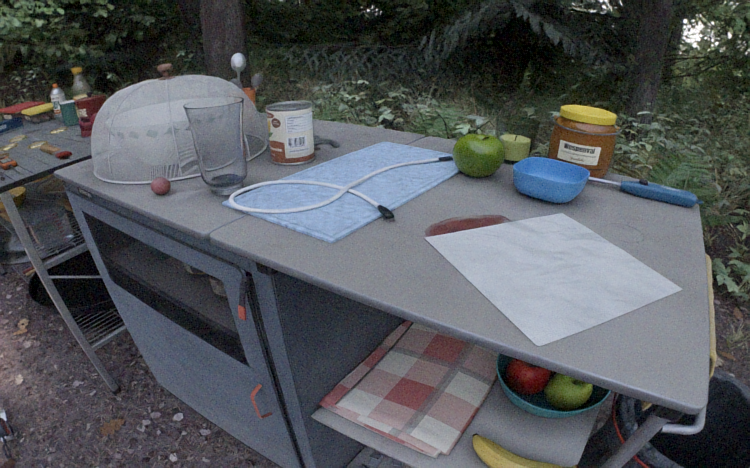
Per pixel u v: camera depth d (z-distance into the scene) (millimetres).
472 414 667
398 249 464
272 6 4800
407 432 625
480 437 605
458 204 568
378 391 710
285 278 505
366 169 672
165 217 535
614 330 342
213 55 3006
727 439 616
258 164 712
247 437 913
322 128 924
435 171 668
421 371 747
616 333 339
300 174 653
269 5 4783
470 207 560
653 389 279
